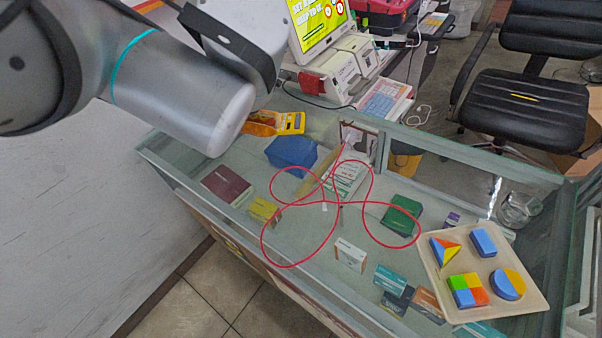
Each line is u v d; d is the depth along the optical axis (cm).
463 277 49.1
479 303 46.5
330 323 91.2
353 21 127.0
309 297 80.5
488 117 125.1
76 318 101.9
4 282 79.2
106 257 102.6
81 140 81.6
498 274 48.3
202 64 27.2
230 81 27.6
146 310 128.4
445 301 49.1
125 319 121.3
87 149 83.8
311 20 92.4
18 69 14.9
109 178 92.6
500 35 144.5
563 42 131.3
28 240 80.2
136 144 95.8
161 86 25.4
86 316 105.0
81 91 19.1
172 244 127.5
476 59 124.9
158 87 25.4
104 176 91.0
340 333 93.1
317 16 94.2
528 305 46.5
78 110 20.9
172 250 129.0
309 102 96.4
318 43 97.0
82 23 19.3
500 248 53.3
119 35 24.9
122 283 112.9
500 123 122.1
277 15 27.3
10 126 16.6
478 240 52.8
